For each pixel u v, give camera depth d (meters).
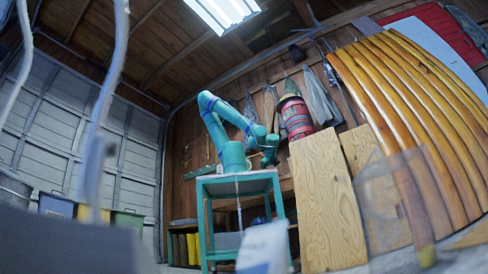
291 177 1.449
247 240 0.608
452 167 0.613
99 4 1.667
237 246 0.966
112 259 0.258
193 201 2.462
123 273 0.253
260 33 3.178
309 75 1.983
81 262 0.233
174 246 1.927
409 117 0.948
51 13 1.506
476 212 0.396
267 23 2.922
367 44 1.597
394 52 1.311
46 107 1.471
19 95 1.165
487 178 0.410
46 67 1.509
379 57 1.410
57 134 1.544
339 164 1.201
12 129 1.042
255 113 2.314
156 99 3.135
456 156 0.620
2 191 0.598
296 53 2.173
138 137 2.519
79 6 1.695
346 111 1.743
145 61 2.649
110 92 0.396
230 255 0.879
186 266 1.711
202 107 1.671
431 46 1.234
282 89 2.292
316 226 1.055
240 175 1.090
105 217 1.289
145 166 2.489
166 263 2.107
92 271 0.234
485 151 0.472
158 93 3.347
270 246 0.482
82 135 1.825
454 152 0.640
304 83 2.142
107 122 2.151
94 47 2.249
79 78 1.933
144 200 2.286
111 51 2.320
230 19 2.086
